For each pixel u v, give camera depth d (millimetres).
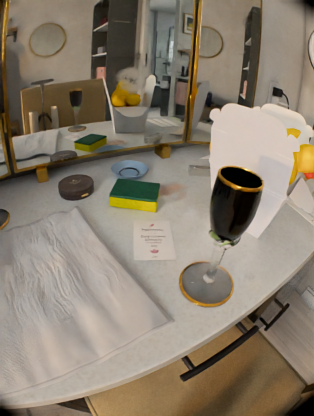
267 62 633
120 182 406
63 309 215
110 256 283
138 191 385
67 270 257
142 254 297
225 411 285
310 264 576
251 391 315
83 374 159
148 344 195
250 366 372
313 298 935
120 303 228
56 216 341
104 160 541
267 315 622
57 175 469
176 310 230
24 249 280
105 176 473
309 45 502
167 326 213
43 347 172
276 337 840
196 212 385
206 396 327
